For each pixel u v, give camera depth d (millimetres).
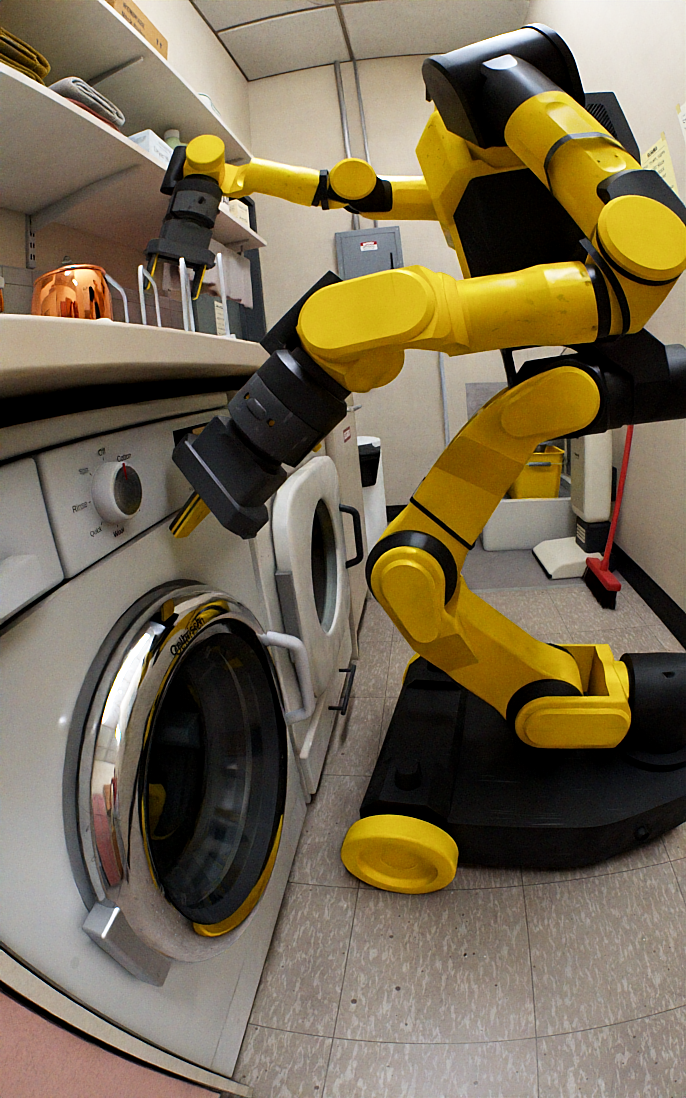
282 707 659
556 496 2204
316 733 958
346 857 690
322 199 636
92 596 341
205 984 384
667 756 683
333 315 334
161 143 740
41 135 450
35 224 729
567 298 300
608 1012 398
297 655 639
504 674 748
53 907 225
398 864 692
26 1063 117
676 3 398
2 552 243
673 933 488
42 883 224
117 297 1130
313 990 525
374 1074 376
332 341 336
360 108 1917
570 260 323
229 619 503
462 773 780
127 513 358
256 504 436
